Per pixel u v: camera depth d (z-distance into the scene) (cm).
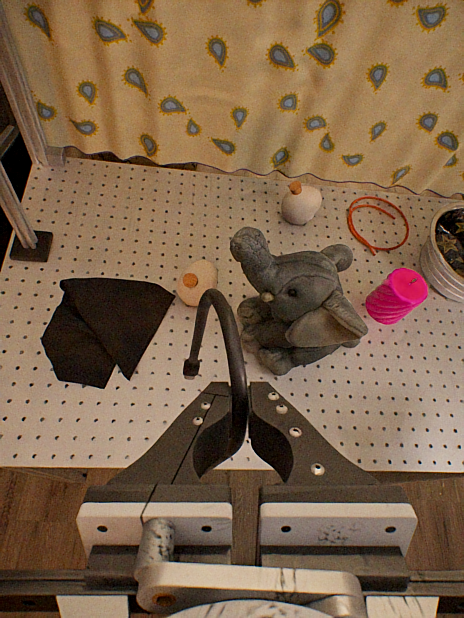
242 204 82.1
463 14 59.0
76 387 61.1
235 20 59.3
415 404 68.0
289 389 65.9
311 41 62.4
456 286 74.2
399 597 10.8
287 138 79.8
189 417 15.8
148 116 73.9
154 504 11.1
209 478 131.2
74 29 61.0
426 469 63.4
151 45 61.8
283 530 11.1
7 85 63.9
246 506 129.1
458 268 78.0
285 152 82.8
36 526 118.5
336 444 63.0
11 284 66.9
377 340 72.5
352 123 75.2
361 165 85.2
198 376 65.9
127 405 61.0
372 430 64.9
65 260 70.4
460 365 72.7
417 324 75.3
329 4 58.5
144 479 13.0
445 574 11.2
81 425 58.8
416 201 89.9
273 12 58.7
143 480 12.9
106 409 60.3
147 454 14.0
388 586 10.9
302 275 50.5
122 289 66.8
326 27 61.2
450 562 130.7
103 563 11.0
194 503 11.1
